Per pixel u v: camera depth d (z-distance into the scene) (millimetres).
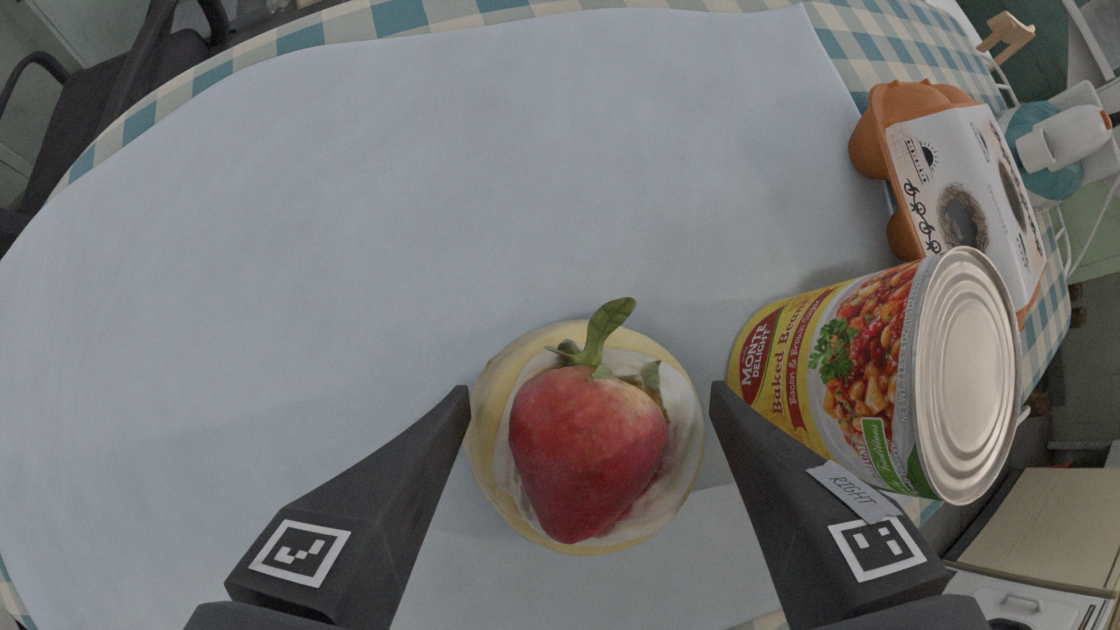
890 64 253
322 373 166
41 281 137
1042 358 257
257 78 173
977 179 145
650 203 196
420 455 98
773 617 184
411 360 172
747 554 185
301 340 166
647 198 196
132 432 144
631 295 189
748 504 97
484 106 189
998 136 159
